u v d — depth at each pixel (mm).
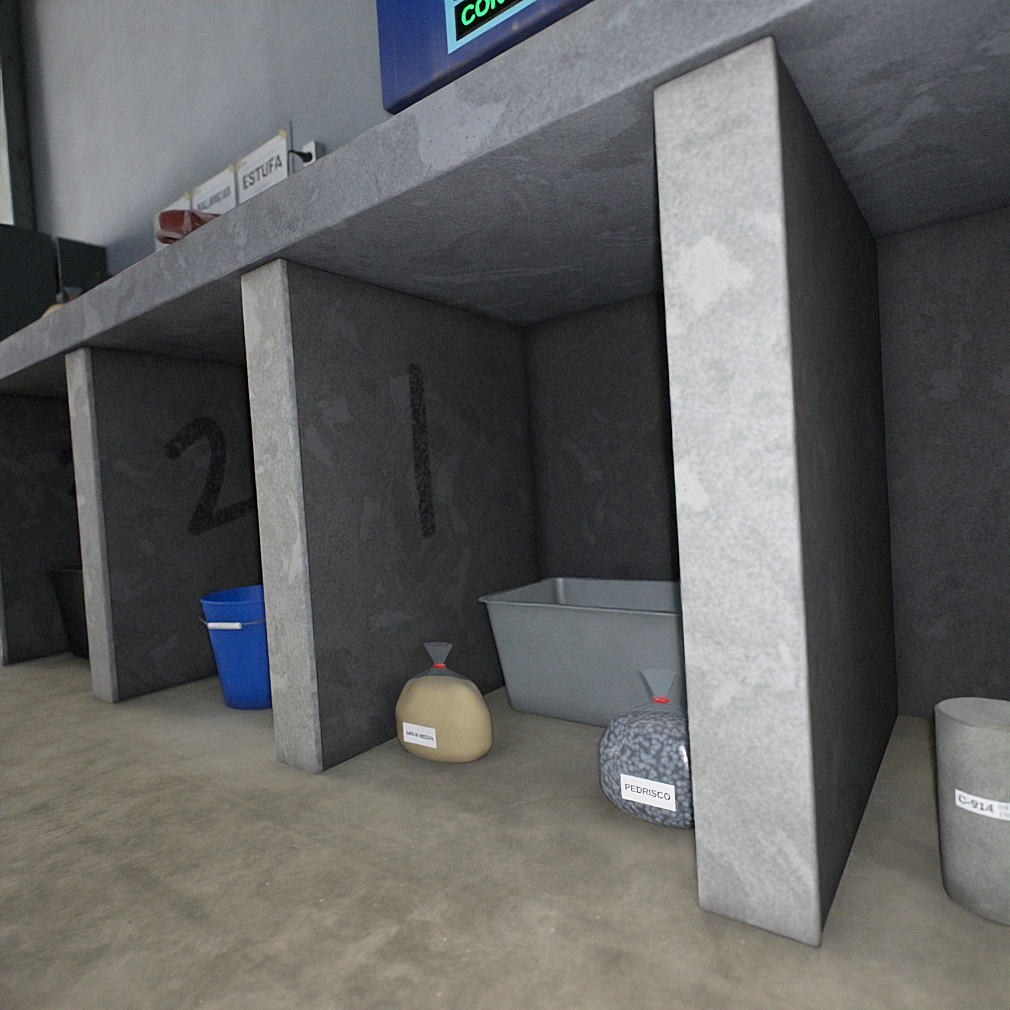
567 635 1233
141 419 1655
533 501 1646
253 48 2278
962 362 1108
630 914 695
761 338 622
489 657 1481
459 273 1211
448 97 810
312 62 2093
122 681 1598
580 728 1232
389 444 1256
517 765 1086
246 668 1446
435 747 1100
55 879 833
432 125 828
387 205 908
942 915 663
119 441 1611
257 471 1146
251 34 2280
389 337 1266
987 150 859
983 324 1088
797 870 632
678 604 1393
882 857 767
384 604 1232
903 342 1158
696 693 683
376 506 1224
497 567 1517
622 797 886
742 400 636
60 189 3336
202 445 1782
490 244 1077
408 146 855
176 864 850
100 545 1568
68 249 2938
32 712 1556
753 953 627
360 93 1969
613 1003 578
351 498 1177
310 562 1101
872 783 926
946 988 571
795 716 624
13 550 2099
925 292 1134
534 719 1291
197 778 1116
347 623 1160
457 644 1395
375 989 612
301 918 723
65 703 1614
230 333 1529
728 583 655
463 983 613
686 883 742
